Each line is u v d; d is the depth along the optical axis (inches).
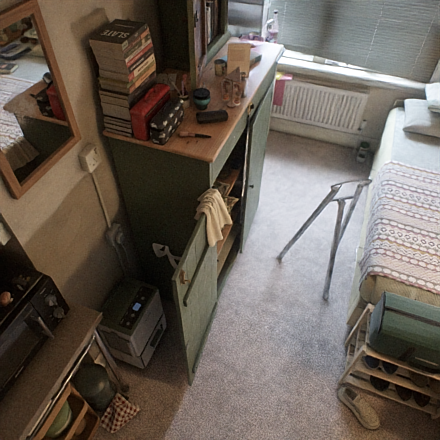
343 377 83.65
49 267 60.19
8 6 40.86
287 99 136.88
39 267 57.86
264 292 102.96
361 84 128.51
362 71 126.74
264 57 79.32
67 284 66.32
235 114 64.91
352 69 127.65
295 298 101.77
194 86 65.59
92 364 78.92
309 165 138.76
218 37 82.33
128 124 59.08
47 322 55.10
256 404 83.94
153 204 72.03
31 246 54.86
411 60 118.60
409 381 76.94
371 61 123.01
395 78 123.64
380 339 69.34
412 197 94.85
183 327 62.45
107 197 70.93
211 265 74.57
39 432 55.89
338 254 111.67
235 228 108.23
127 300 79.06
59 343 56.60
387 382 82.70
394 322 67.81
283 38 127.91
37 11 43.45
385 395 82.55
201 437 79.56
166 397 84.83
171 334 94.79
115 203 74.37
